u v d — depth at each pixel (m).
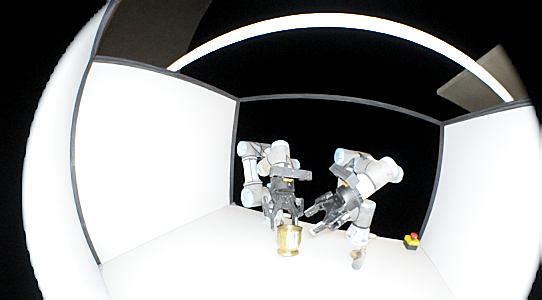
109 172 0.264
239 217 0.823
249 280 0.403
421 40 0.112
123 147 0.299
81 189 0.159
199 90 0.539
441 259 0.394
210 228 0.660
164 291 0.273
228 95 0.714
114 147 0.264
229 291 0.347
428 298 0.274
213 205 0.841
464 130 0.296
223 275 0.402
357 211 0.613
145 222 0.433
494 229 0.134
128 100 0.253
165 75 0.346
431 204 0.567
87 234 0.172
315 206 0.452
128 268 0.279
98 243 0.219
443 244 0.412
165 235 0.521
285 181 0.457
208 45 0.263
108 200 0.270
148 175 0.427
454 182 0.399
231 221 0.763
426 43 0.111
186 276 0.356
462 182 0.341
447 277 0.311
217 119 0.718
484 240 0.173
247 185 0.679
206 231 0.629
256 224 0.769
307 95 0.677
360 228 0.640
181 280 0.334
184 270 0.376
